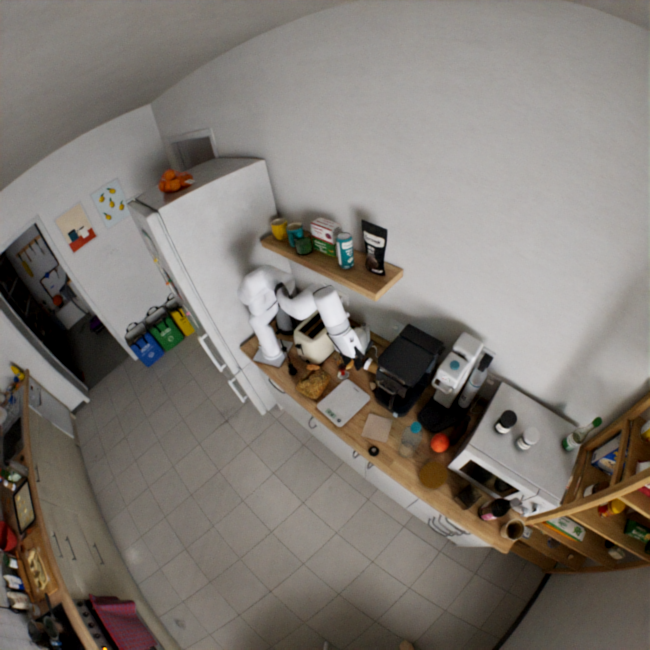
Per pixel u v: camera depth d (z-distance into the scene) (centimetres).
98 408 250.1
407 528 157.9
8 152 50.8
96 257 212.0
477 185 68.9
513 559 122.7
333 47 63.9
